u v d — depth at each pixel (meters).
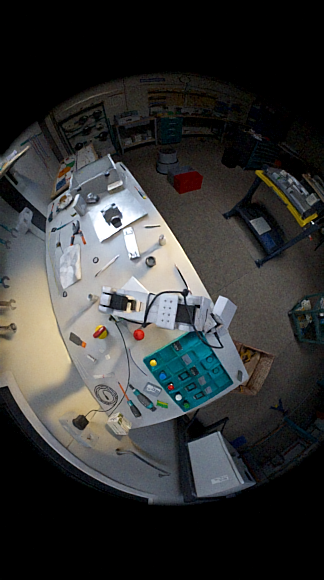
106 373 0.444
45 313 0.421
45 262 0.528
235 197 1.685
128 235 0.530
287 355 1.276
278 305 1.399
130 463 0.200
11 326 0.178
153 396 0.433
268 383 1.208
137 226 0.559
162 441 0.530
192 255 1.477
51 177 0.645
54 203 0.606
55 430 0.117
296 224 1.683
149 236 0.551
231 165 1.788
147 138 1.749
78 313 0.485
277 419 1.037
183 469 0.264
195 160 1.868
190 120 1.633
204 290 0.515
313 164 1.466
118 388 0.433
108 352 0.462
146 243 0.544
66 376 0.358
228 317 0.334
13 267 0.273
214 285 1.422
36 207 0.463
